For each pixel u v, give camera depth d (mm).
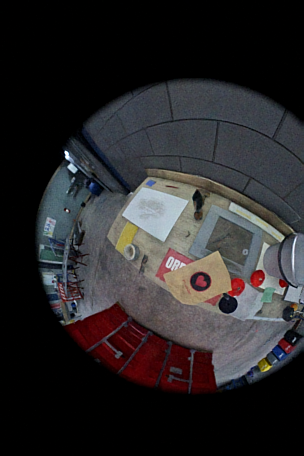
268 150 141
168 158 410
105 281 1212
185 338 903
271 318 288
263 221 473
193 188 569
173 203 538
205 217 506
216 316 1037
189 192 560
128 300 1126
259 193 360
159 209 532
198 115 118
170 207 531
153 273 435
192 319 1041
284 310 275
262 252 434
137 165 545
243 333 845
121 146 309
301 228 292
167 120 152
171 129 204
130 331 642
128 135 218
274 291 355
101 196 1971
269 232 452
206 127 168
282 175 186
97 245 1452
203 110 92
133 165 553
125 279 1242
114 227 526
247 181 344
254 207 455
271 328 738
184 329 976
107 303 1055
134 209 549
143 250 470
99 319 421
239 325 929
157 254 462
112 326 496
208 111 92
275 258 307
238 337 823
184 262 445
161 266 443
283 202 289
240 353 602
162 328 976
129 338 495
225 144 220
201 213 445
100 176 1070
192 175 480
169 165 472
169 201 544
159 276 429
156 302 1137
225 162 311
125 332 569
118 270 1288
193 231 487
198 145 272
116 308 900
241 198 458
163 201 548
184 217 511
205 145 261
